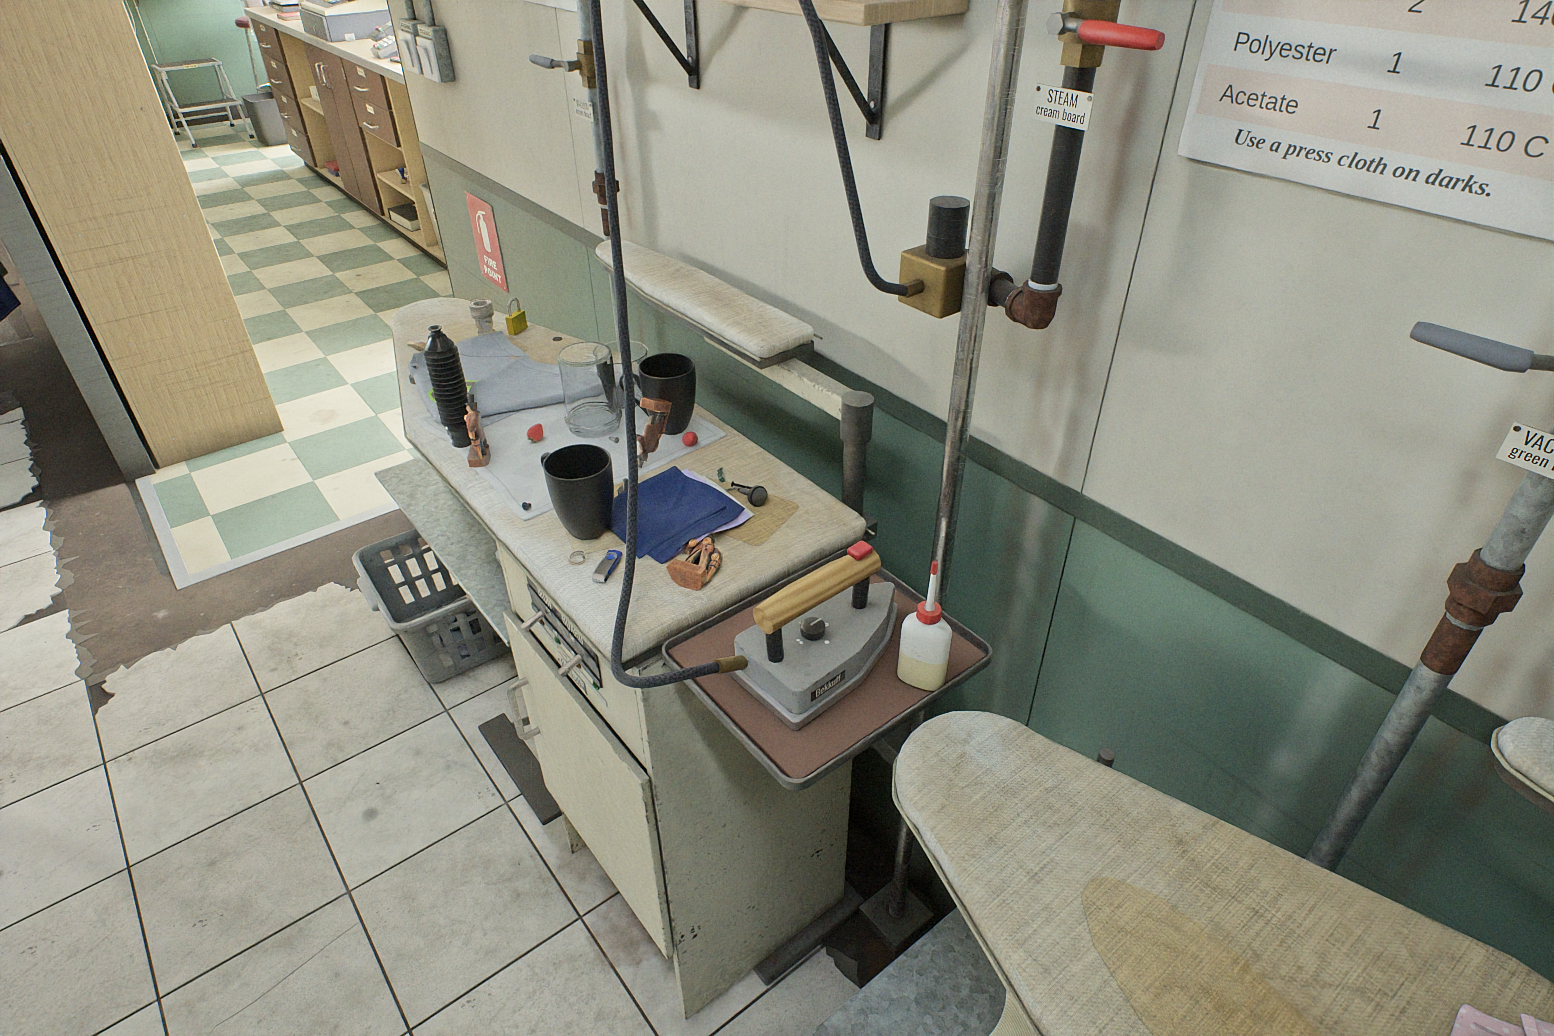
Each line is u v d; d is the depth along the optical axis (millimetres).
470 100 2071
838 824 1560
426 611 2419
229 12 6731
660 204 1586
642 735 1127
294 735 2086
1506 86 632
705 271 1550
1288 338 818
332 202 5336
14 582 2536
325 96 4781
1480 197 666
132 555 2632
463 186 2307
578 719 1288
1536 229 648
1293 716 960
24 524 2757
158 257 2734
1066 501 1096
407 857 1830
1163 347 920
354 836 1870
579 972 1638
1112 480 1033
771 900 1533
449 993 1609
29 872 1807
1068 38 775
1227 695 1017
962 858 796
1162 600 1040
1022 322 940
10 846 1855
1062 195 852
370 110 4260
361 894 1764
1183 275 875
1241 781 1046
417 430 1401
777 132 1269
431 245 4439
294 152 5827
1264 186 787
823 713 956
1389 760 826
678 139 1468
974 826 822
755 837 1399
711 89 1351
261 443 3133
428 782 1978
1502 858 839
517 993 1609
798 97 1209
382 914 1731
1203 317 875
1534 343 677
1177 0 787
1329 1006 692
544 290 2140
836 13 899
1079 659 1182
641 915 1435
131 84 2511
